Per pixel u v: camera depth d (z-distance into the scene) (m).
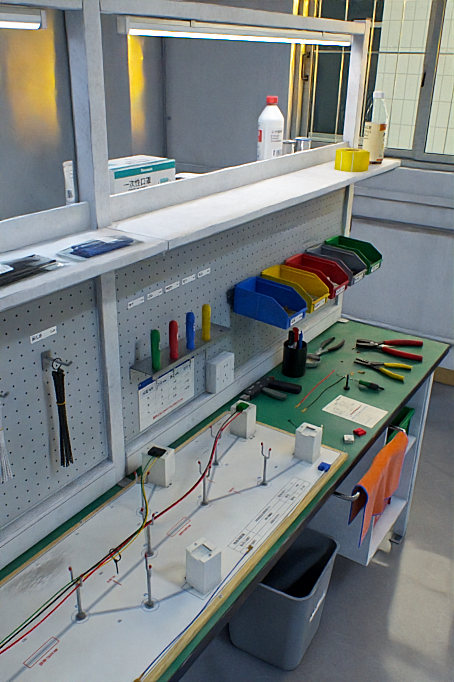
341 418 1.696
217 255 1.557
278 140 1.814
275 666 1.918
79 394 1.261
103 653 1.003
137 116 3.860
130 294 1.316
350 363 2.000
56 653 1.001
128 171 1.285
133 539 1.128
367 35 1.936
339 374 1.929
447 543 2.418
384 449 1.631
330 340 2.138
